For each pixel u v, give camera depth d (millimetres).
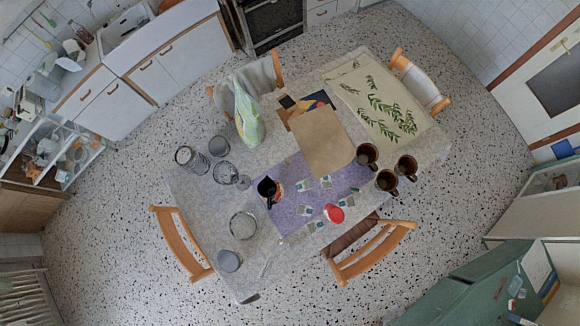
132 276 1601
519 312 922
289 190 974
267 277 908
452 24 1806
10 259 1176
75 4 844
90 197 1728
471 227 1699
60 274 1559
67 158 1581
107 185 1753
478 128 1871
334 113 1037
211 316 1562
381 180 979
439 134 1029
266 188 960
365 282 1628
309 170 990
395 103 1049
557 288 912
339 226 950
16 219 1209
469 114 1897
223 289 1609
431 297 1182
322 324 1564
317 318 1574
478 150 1829
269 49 1898
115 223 1687
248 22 1476
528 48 1274
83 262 1601
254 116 723
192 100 1903
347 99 1042
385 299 1600
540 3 949
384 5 2156
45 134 1318
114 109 1454
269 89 1245
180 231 1688
